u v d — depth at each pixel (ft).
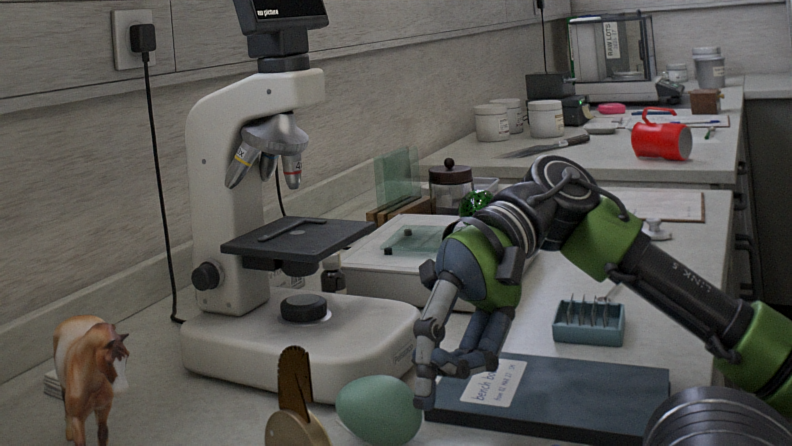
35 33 3.409
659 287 2.567
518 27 10.854
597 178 6.261
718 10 12.310
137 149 4.120
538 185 2.672
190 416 2.758
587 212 2.658
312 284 4.038
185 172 4.440
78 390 2.272
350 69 6.326
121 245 3.959
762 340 2.412
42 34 3.441
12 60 3.292
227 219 3.145
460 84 8.581
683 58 12.558
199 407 2.818
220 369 2.959
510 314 2.470
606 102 10.114
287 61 3.029
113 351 2.175
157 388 2.997
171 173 4.336
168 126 4.349
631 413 2.447
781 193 10.049
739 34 12.175
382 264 3.698
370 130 6.546
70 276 3.659
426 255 3.780
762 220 10.155
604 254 2.604
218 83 4.781
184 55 4.275
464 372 2.319
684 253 4.044
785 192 10.028
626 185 6.182
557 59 12.750
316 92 3.084
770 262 10.119
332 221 3.234
